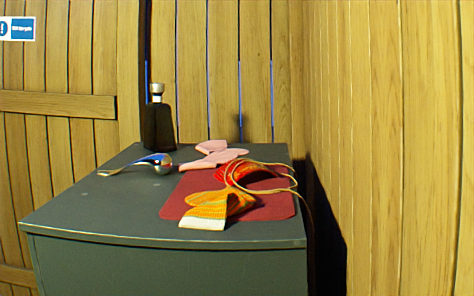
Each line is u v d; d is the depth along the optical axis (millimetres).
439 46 244
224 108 1302
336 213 626
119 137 1167
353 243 485
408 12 302
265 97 1324
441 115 238
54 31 1198
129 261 444
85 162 1158
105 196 575
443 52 238
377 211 376
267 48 1345
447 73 232
